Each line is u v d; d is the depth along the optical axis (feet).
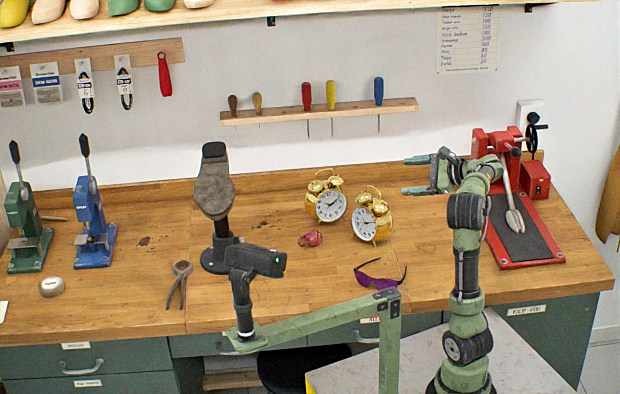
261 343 4.347
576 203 8.964
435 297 6.713
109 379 6.955
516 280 6.862
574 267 6.982
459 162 6.106
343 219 7.832
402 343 6.479
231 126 7.973
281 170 8.275
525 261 7.014
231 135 8.028
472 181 5.308
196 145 8.046
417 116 8.133
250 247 4.322
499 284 6.825
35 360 6.751
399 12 7.496
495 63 7.879
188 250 7.459
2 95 7.242
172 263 7.283
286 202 8.149
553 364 7.466
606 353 10.035
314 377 6.173
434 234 7.542
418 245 7.395
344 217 7.863
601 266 6.972
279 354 8.259
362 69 7.784
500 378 6.060
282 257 4.289
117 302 6.795
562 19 7.692
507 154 7.959
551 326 7.174
